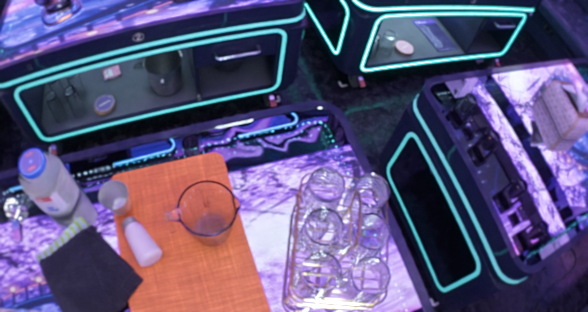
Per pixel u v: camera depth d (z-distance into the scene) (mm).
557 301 1362
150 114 1493
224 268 770
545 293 1378
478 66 2138
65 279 655
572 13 2062
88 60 1144
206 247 790
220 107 1743
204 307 720
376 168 1657
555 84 1112
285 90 1837
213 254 784
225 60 1396
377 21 1489
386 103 1866
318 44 2041
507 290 1390
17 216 741
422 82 1982
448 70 2070
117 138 1597
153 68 1539
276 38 1386
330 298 711
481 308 1343
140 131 1629
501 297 1372
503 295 1377
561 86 1087
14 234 726
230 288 749
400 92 1919
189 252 779
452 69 2080
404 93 1919
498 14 1665
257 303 738
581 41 1853
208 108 1733
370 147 1713
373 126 1778
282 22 1320
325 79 1904
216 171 890
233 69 1643
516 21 1767
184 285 739
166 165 883
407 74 2000
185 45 1260
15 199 758
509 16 1711
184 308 713
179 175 873
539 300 1359
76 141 1563
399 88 1934
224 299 735
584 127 1032
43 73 1099
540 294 1381
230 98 1585
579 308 1339
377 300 716
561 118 1087
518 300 1365
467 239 1016
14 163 1457
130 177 855
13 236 724
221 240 751
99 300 656
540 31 2209
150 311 699
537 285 1406
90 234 734
